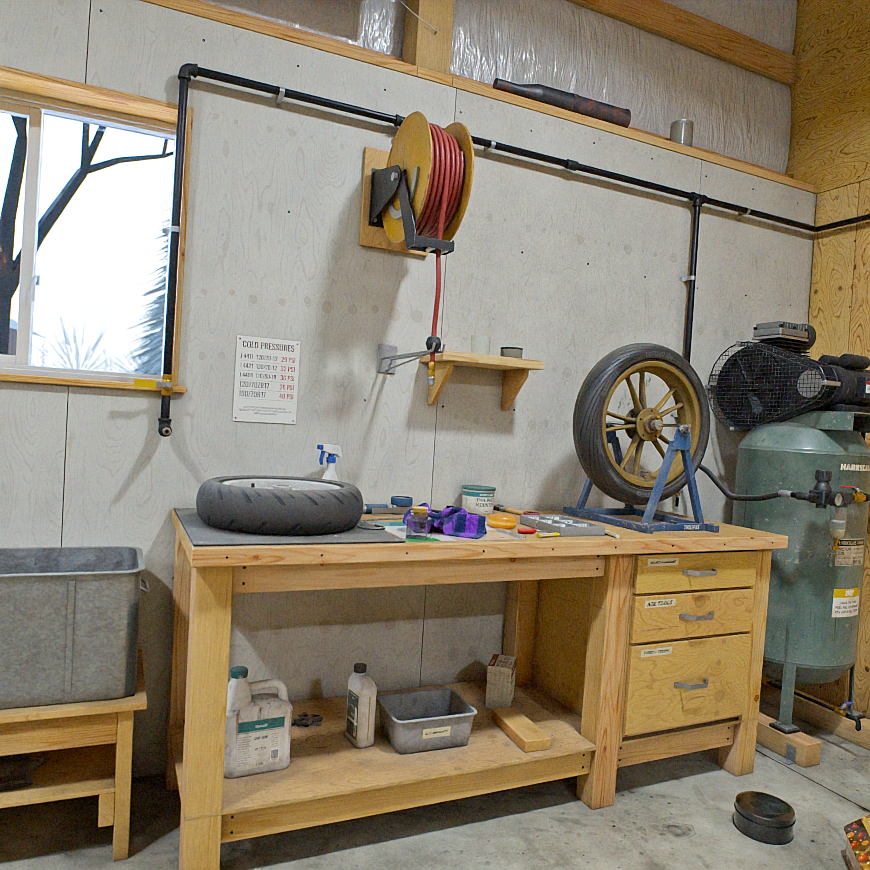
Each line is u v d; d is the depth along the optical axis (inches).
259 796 70.26
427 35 98.85
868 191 123.60
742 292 126.07
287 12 96.90
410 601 101.41
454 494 103.54
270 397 91.31
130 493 84.91
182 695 84.87
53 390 80.83
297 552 67.18
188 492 87.75
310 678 95.66
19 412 79.48
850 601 105.87
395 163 89.93
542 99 107.22
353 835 78.34
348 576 72.56
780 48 137.61
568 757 85.74
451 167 82.79
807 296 133.38
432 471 101.83
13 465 79.49
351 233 94.91
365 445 97.31
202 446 88.18
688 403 103.11
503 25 110.83
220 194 87.51
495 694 95.93
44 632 67.90
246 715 73.54
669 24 124.00
